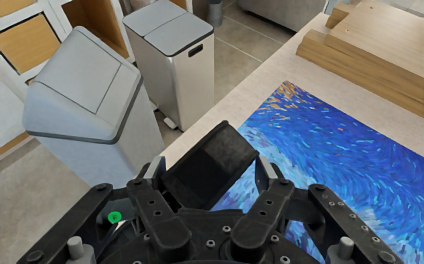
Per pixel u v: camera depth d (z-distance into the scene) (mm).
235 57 2051
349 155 470
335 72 597
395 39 536
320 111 533
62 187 1424
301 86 579
